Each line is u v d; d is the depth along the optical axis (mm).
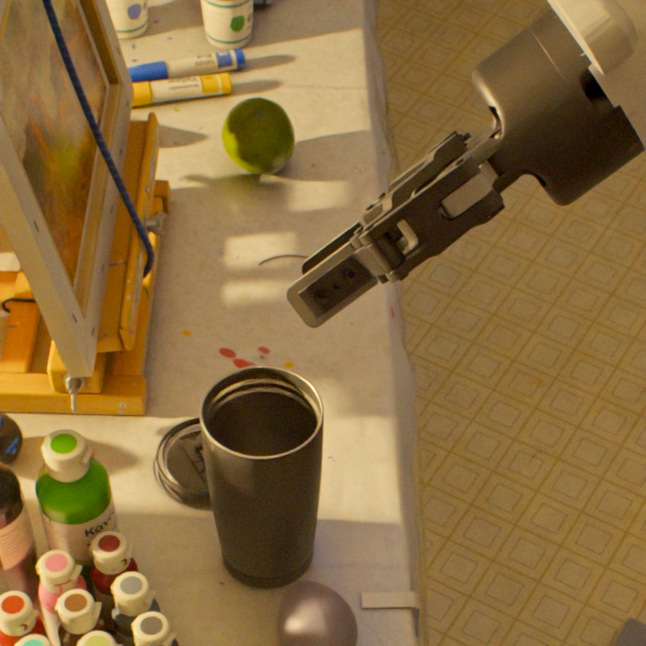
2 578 1082
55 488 1028
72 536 1055
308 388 1054
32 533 1083
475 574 2061
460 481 2156
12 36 1053
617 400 2272
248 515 1063
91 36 1253
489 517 2121
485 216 611
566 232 2487
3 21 999
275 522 1071
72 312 1104
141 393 1226
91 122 1138
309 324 659
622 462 2200
